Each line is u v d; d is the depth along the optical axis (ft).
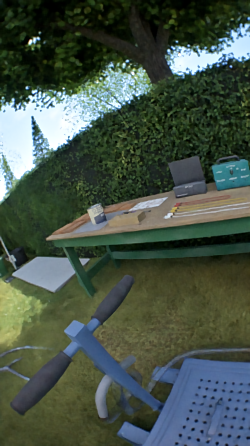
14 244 14.043
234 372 1.366
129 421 1.417
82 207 7.116
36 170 7.812
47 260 9.607
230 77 2.687
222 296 3.248
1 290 7.353
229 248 3.967
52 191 7.713
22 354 3.072
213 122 3.379
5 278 9.168
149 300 4.267
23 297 6.013
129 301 4.322
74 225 4.445
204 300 3.477
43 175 7.657
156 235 2.771
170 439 0.813
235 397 1.036
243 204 2.050
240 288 3.256
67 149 6.238
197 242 5.250
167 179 4.867
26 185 8.540
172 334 3.009
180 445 0.704
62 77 6.599
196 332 2.821
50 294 5.826
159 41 4.256
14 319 4.632
